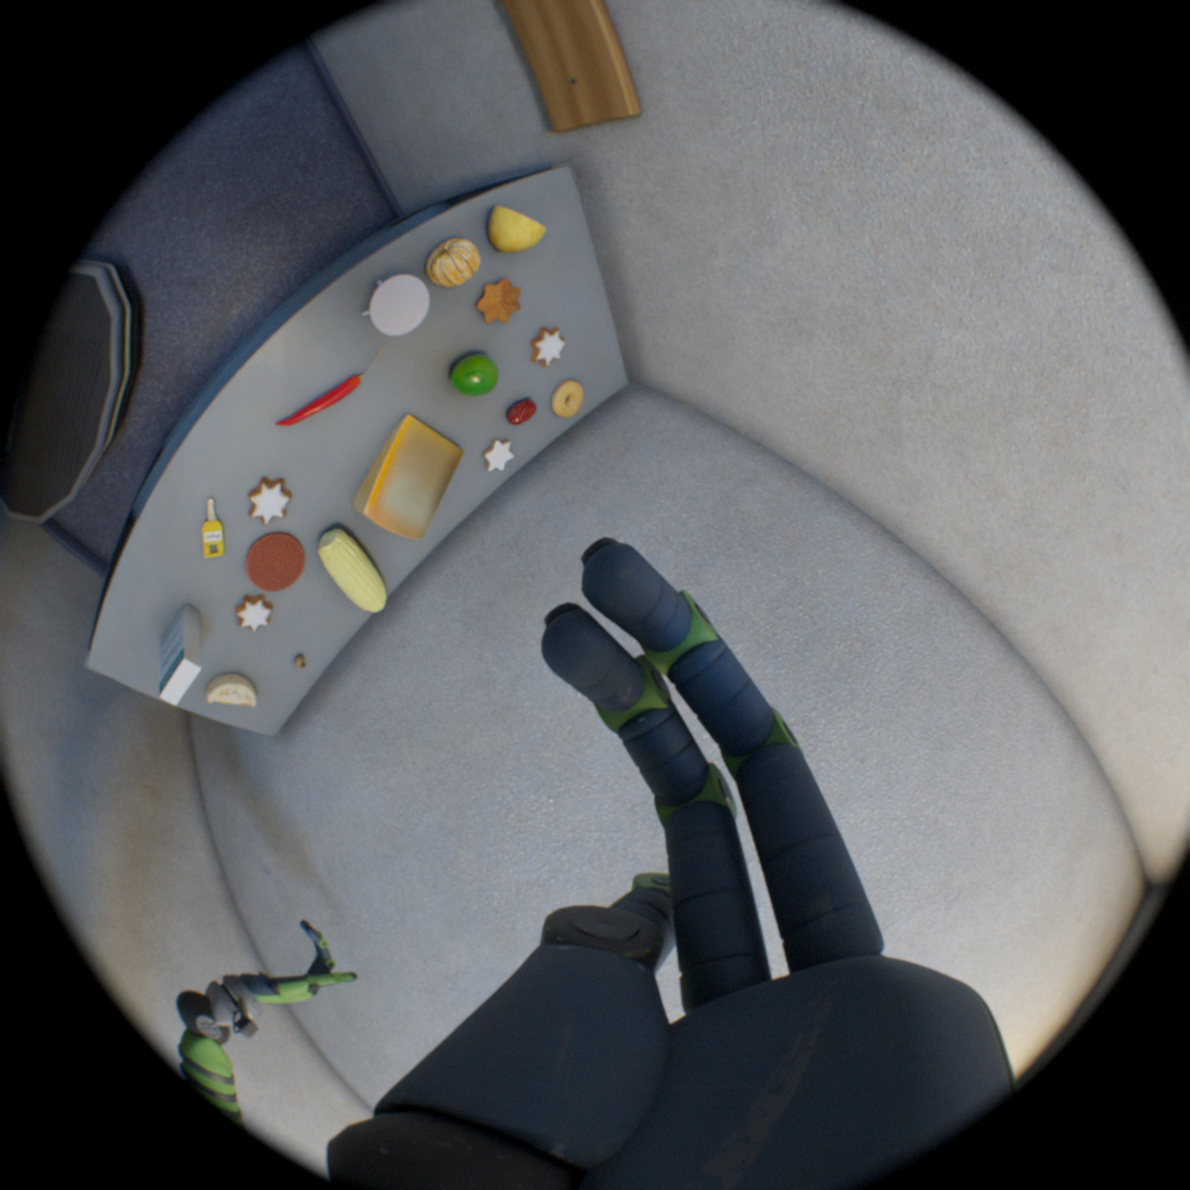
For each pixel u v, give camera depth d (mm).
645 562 75
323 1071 202
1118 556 136
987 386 204
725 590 474
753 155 188
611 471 588
